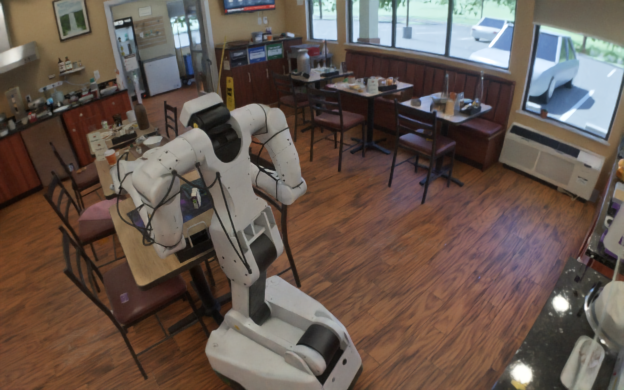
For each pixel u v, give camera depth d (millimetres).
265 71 5025
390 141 3929
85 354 1639
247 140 995
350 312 1914
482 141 3082
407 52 3807
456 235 2440
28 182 3235
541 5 2346
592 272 912
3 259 2348
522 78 2867
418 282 2076
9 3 2518
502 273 2078
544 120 2847
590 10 2005
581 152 2593
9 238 2622
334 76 3801
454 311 1861
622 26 1838
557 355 695
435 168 3153
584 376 627
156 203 781
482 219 2587
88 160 3702
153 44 6715
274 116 1075
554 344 724
